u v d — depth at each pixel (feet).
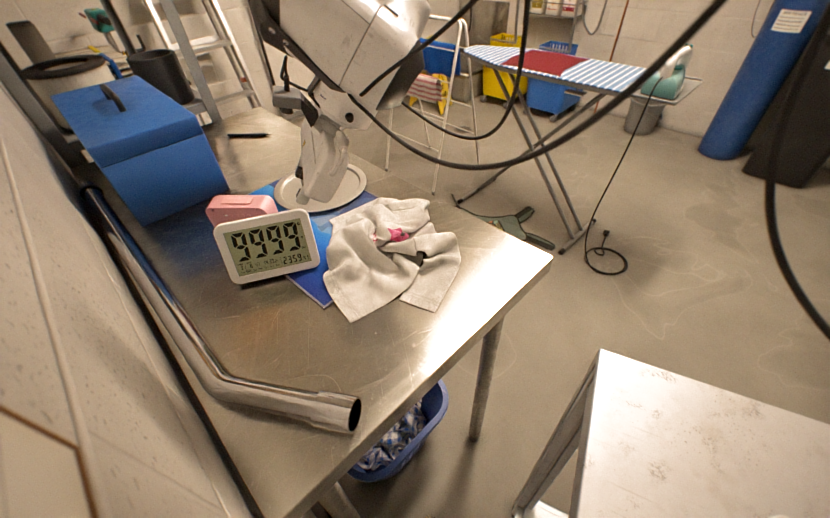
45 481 0.411
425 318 1.967
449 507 3.810
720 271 6.024
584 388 1.860
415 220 2.438
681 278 5.953
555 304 5.687
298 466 1.461
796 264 6.057
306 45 1.188
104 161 2.353
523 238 6.818
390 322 1.959
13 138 1.952
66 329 0.888
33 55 3.563
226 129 3.936
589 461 1.423
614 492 1.344
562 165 8.724
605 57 10.074
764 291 5.678
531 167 8.725
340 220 2.616
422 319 1.963
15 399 0.533
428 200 2.778
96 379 0.856
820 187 7.589
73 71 3.251
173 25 3.521
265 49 8.637
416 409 4.355
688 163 8.520
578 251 6.532
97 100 2.931
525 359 5.018
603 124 10.236
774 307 5.451
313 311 2.039
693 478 1.365
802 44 6.862
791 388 4.551
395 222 2.473
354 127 1.651
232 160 3.405
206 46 7.199
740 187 7.724
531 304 5.710
